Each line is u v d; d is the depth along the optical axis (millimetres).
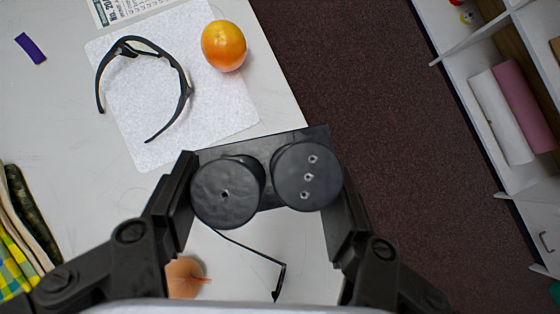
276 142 162
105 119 417
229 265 415
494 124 1223
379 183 1344
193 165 107
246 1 435
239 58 375
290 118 430
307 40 1362
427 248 1340
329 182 102
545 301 1353
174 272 354
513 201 1316
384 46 1377
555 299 1338
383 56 1375
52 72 417
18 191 391
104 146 415
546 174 1279
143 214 90
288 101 431
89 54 416
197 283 366
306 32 1363
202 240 415
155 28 423
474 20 1271
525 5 912
